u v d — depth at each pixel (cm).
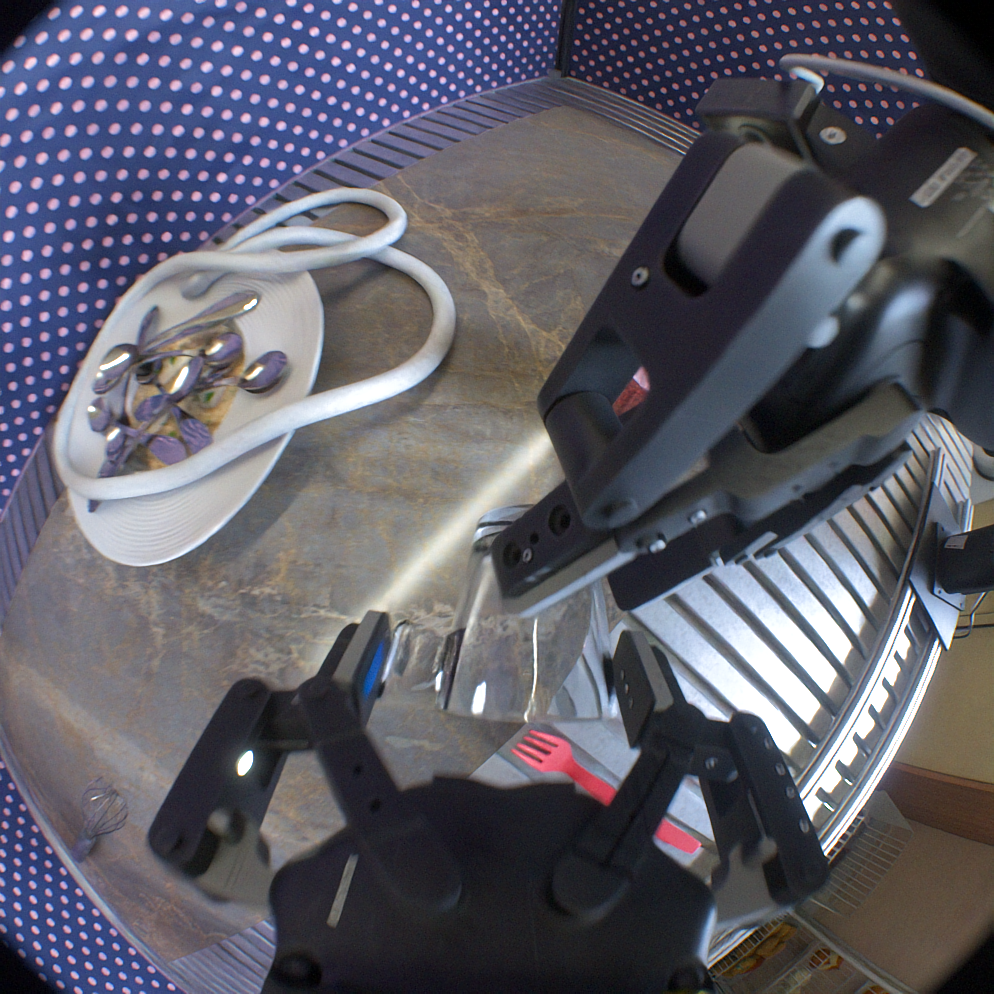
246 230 34.5
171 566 27.0
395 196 36.9
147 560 22.4
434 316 31.0
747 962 47.9
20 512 27.9
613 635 26.7
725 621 26.9
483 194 36.9
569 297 33.2
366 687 10.6
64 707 22.4
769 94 6.0
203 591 26.6
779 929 53.7
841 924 41.7
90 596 25.8
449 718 25.1
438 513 28.4
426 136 41.1
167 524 23.9
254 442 23.2
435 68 36.2
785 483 5.8
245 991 14.0
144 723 23.3
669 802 6.1
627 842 5.3
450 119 42.6
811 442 5.6
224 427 26.3
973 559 19.6
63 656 23.9
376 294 33.1
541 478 29.1
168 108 17.9
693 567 11.7
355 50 26.8
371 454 29.4
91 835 16.2
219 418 27.8
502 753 25.7
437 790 7.0
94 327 29.8
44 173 11.2
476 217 35.8
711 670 26.0
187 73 15.8
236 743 6.9
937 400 5.9
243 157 30.6
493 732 24.9
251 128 28.0
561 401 6.6
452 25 29.9
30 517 27.6
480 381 31.0
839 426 5.4
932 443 32.0
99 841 18.1
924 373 5.0
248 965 16.1
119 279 29.0
